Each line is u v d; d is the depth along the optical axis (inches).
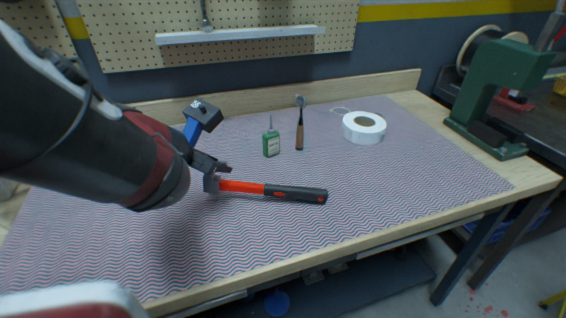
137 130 10.81
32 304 3.65
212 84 42.11
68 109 7.77
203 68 40.32
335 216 29.34
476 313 56.84
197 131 22.46
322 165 35.95
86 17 31.84
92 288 3.85
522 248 69.39
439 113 47.97
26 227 27.26
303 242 26.72
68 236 26.57
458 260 49.43
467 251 47.24
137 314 4.32
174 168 13.15
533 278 63.17
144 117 17.58
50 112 7.30
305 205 30.45
